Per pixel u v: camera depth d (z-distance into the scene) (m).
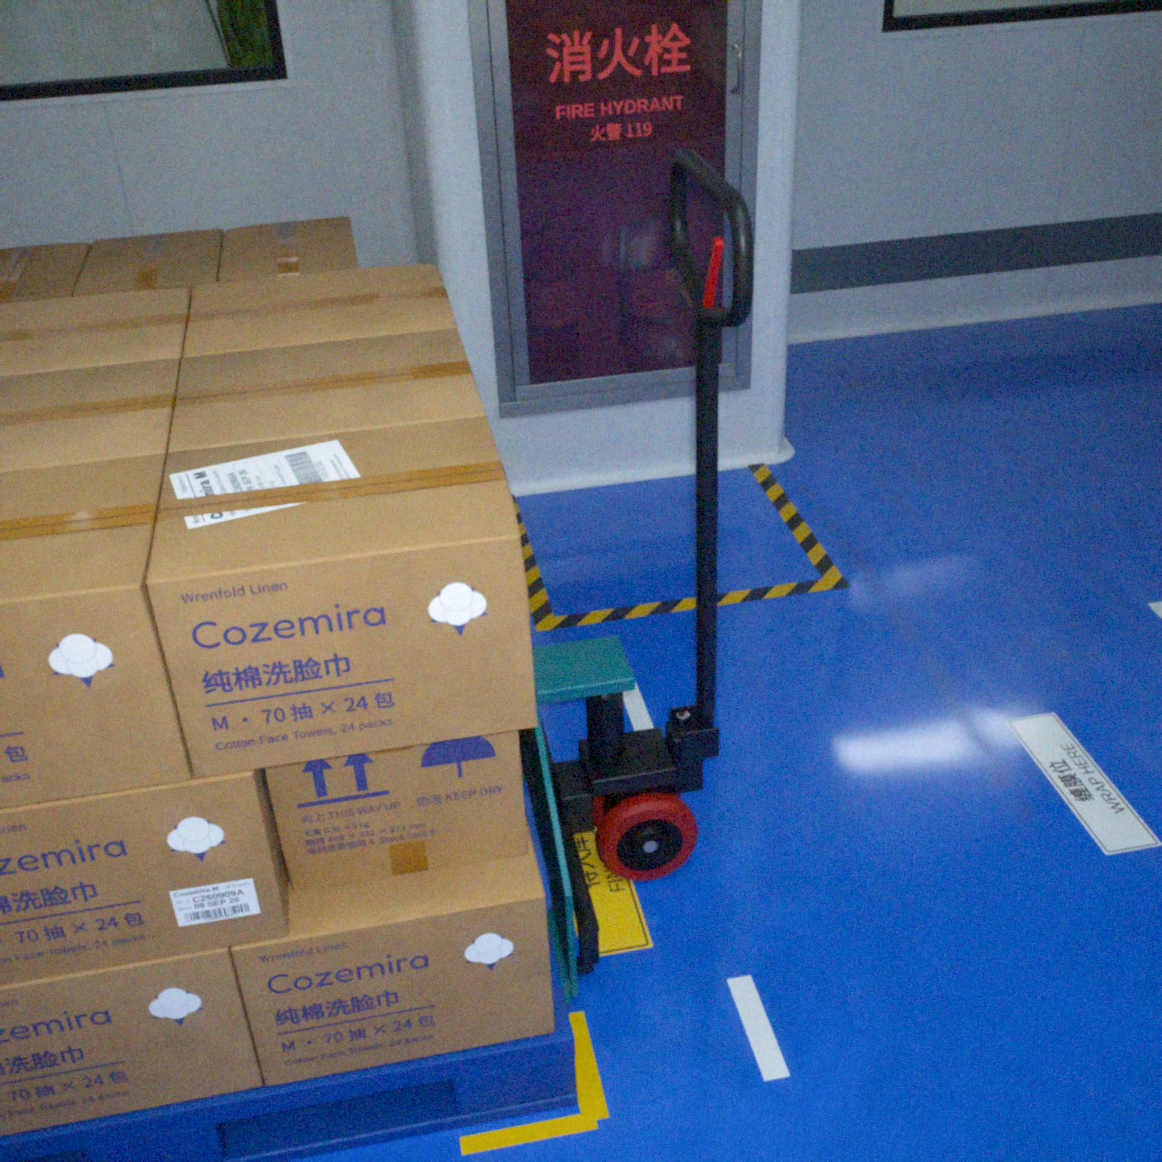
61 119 3.694
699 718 2.279
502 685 1.577
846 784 2.564
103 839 1.576
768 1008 2.118
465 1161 1.908
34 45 5.644
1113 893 2.298
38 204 3.796
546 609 3.124
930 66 4.090
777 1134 1.926
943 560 3.246
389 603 1.488
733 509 3.501
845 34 3.990
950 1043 2.048
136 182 3.817
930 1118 1.938
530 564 3.300
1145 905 2.272
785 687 2.834
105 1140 1.822
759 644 2.973
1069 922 2.246
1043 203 4.398
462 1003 1.834
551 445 3.589
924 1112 1.947
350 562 1.453
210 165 3.832
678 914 2.295
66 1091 1.773
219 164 3.836
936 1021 2.084
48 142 3.718
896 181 4.260
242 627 1.469
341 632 1.495
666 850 2.339
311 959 1.736
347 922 1.732
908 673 2.860
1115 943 2.204
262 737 1.549
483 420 1.730
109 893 1.619
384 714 1.565
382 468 1.625
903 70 4.080
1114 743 2.637
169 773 1.549
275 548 1.470
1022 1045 2.040
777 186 3.338
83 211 3.830
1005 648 2.924
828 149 4.162
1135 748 2.622
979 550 3.279
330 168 3.901
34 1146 1.801
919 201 4.310
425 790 1.730
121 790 1.552
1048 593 3.104
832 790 2.551
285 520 1.524
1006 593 3.111
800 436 3.853
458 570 1.485
